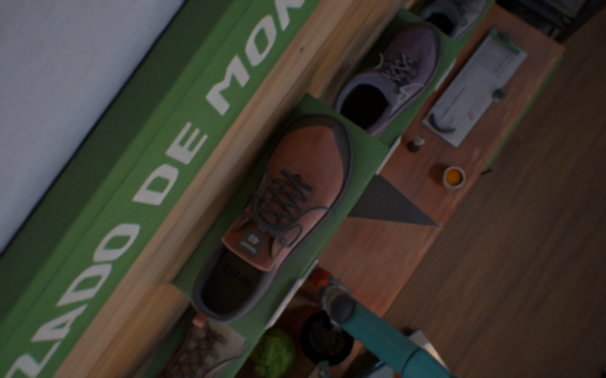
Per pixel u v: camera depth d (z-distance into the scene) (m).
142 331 0.748
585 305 2.293
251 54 0.433
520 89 1.601
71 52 0.282
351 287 1.572
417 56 0.950
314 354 1.521
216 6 0.348
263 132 0.661
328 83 0.842
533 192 2.353
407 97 0.953
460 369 2.296
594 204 2.333
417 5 1.222
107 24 0.294
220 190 0.648
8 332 0.351
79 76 0.301
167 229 0.551
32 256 0.338
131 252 0.472
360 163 0.724
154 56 0.347
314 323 1.544
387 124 0.978
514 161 2.371
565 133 2.370
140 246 0.485
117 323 0.604
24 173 0.311
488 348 2.298
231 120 0.495
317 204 0.659
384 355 1.141
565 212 2.336
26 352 0.398
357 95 0.923
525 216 2.345
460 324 2.315
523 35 1.617
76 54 0.286
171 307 0.828
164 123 0.366
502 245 2.338
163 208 0.475
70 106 0.311
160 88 0.344
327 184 0.665
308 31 0.564
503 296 2.316
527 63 1.608
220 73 0.399
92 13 0.277
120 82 0.343
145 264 0.558
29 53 0.255
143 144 0.357
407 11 1.029
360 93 0.927
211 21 0.347
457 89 1.604
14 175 0.304
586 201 2.336
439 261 2.347
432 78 0.987
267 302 0.712
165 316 0.830
